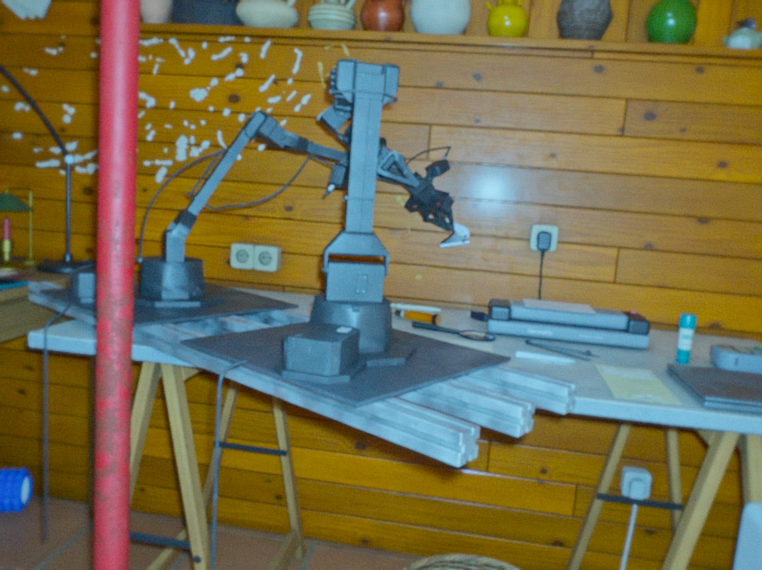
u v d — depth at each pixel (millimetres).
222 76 1803
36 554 1758
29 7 1851
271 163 1811
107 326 910
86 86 1866
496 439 1812
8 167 1937
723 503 1739
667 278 1687
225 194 1843
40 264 1746
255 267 1815
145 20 1858
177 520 1991
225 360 1009
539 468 1804
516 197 1720
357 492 1897
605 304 1720
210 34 1794
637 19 1766
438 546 1879
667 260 1682
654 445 1747
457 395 906
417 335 1196
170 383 1219
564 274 1727
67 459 2034
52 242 1946
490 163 1720
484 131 1711
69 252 1786
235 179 1833
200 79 1812
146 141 1864
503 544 1848
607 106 1657
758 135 1610
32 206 1941
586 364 1268
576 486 1799
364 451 1877
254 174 1823
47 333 1192
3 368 2027
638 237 1686
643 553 1789
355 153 998
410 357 1031
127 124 879
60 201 1925
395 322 1534
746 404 1032
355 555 1876
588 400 1042
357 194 1010
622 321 1440
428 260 1778
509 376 1011
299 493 1926
